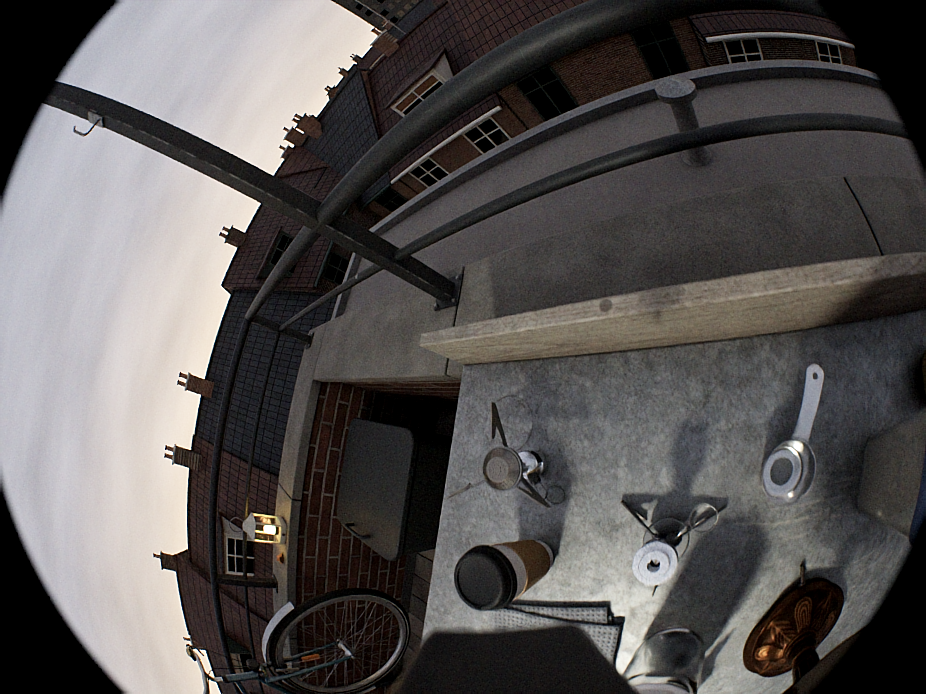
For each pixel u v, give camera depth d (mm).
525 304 557
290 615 667
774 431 170
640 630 177
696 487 209
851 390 111
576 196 1566
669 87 778
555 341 315
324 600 776
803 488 119
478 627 289
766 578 117
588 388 324
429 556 1439
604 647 182
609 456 281
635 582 208
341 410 1333
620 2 113
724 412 213
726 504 182
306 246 557
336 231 501
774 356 188
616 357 312
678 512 212
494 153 2149
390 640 1230
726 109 946
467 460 405
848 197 148
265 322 1232
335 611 1067
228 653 621
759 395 192
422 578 1421
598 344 303
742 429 195
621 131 1459
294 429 1225
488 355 401
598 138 1574
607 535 250
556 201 1661
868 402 90
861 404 98
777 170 736
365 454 1026
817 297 123
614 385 304
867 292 82
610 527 251
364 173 363
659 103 1293
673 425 246
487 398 418
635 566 156
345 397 1357
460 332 360
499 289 615
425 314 766
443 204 2585
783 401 171
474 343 362
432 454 935
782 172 715
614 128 1503
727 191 330
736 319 193
